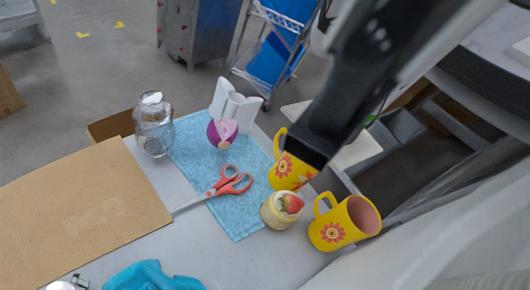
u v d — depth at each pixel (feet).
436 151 5.246
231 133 1.155
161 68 5.054
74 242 1.139
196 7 3.622
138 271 1.031
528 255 0.634
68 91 4.677
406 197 4.727
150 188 1.235
